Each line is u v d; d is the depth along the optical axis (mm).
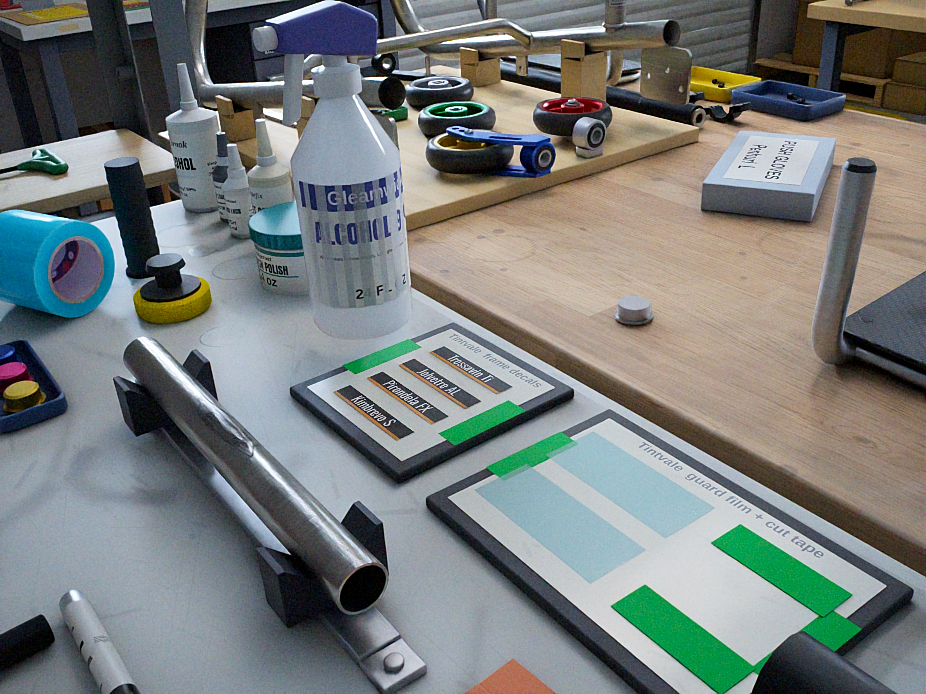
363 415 616
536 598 463
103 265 801
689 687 406
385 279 710
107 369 707
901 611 449
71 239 766
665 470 546
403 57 3689
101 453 606
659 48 1124
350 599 441
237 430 527
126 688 411
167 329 762
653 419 638
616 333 718
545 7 4024
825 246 846
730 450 586
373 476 569
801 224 896
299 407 645
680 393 636
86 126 2912
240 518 527
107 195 1064
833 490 535
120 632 463
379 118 890
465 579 485
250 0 2632
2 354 694
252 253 899
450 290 803
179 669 440
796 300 752
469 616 462
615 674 425
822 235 870
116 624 468
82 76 3036
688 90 1112
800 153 994
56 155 1134
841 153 1085
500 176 1013
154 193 1349
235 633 459
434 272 837
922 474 543
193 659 445
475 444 590
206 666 441
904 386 630
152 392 595
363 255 693
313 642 451
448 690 422
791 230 884
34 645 445
